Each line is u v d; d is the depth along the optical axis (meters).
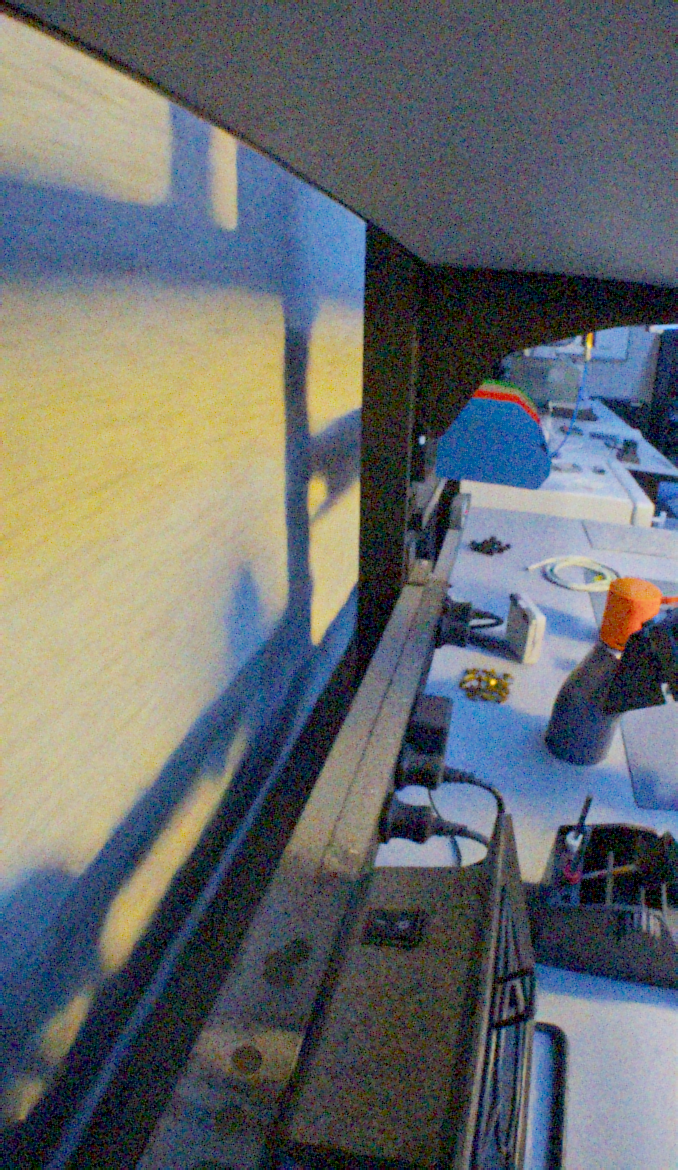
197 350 0.410
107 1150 0.345
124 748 0.381
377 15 0.083
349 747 0.401
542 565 1.062
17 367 0.246
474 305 0.527
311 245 0.596
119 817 0.379
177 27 0.083
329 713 0.952
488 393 0.955
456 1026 0.180
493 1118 0.165
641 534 1.242
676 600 0.743
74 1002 0.322
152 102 0.288
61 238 0.253
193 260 0.379
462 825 0.359
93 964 0.346
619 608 0.761
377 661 0.505
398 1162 0.138
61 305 0.266
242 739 0.596
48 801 0.303
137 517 0.371
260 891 0.696
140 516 0.374
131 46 0.088
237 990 0.233
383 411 0.559
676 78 0.093
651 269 0.389
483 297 0.522
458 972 0.202
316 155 0.177
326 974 0.246
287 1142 0.150
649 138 0.132
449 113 0.134
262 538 0.590
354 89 0.119
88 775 0.341
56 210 0.243
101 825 0.357
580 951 0.349
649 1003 0.335
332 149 0.171
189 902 0.496
